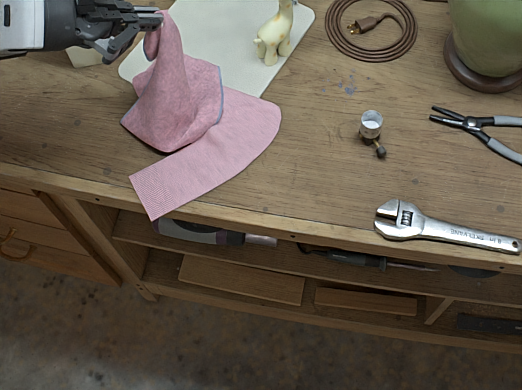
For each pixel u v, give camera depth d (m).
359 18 0.968
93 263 1.322
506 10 0.719
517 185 0.791
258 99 0.863
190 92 0.883
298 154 0.828
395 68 0.909
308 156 0.826
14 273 1.618
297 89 0.891
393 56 0.916
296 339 1.511
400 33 0.948
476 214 0.769
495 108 0.863
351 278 1.116
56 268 1.466
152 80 0.822
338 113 0.865
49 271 1.623
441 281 1.106
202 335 1.521
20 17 0.536
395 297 1.346
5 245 1.395
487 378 1.433
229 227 0.798
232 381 1.451
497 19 0.730
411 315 1.333
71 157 0.831
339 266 1.130
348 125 0.853
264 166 0.819
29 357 1.481
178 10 0.981
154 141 0.815
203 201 0.791
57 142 0.846
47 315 1.549
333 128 0.851
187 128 0.838
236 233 1.115
